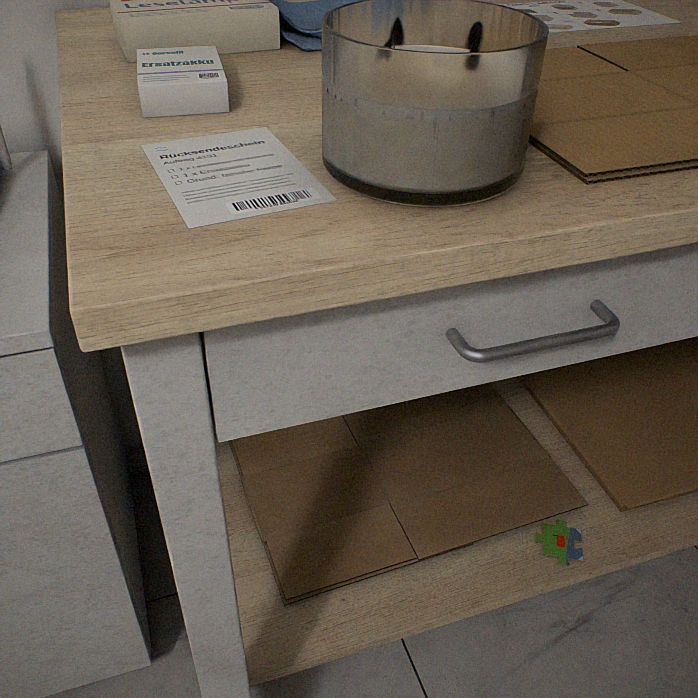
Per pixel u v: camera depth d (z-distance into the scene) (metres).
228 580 0.619
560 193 0.499
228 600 0.637
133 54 0.720
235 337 0.465
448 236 0.447
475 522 1.102
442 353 0.538
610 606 1.217
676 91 0.660
